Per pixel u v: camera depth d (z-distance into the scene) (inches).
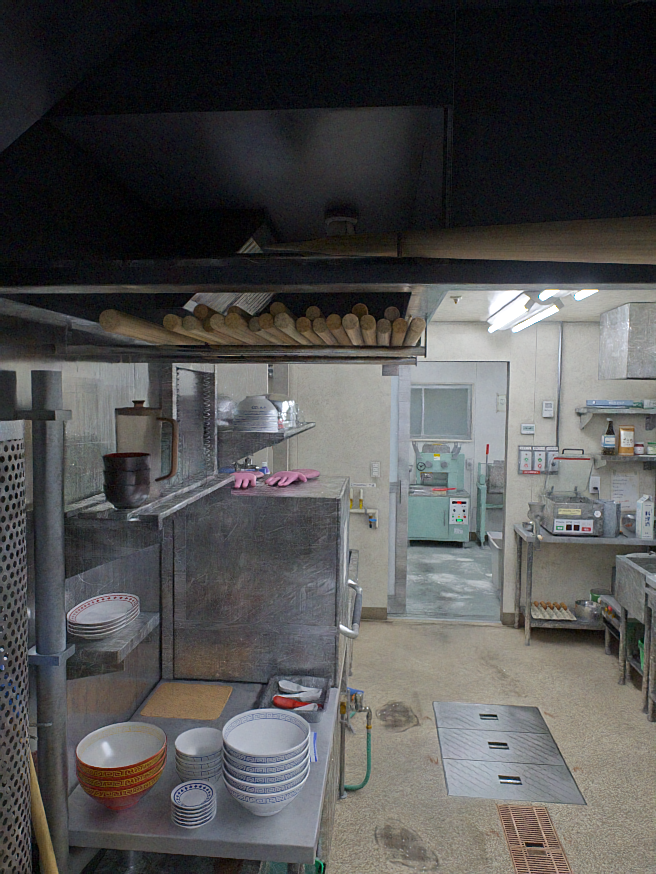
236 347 54.80
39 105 39.72
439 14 38.31
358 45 38.84
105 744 61.81
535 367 192.16
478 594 228.24
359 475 198.82
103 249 65.15
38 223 52.84
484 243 30.70
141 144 58.85
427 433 319.29
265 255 59.57
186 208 78.67
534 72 37.79
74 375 60.13
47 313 52.51
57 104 40.73
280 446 198.53
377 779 116.49
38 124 52.58
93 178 62.65
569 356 190.96
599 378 172.11
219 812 57.93
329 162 62.80
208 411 104.74
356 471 198.83
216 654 84.54
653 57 37.15
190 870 61.49
